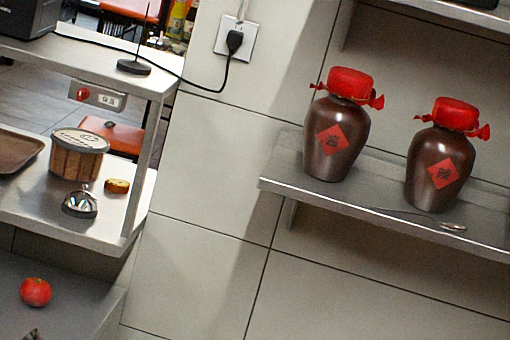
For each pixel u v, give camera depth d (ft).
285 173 7.339
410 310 8.212
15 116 20.403
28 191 8.244
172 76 8.025
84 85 7.557
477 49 7.632
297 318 8.371
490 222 7.513
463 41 7.632
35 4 7.727
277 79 7.907
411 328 8.249
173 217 8.311
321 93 7.884
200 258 8.365
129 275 8.493
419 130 7.845
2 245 8.594
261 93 7.953
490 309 8.114
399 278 8.160
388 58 7.744
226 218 8.247
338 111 7.212
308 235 8.182
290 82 7.898
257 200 8.172
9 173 8.314
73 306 7.970
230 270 8.352
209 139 8.105
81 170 8.664
